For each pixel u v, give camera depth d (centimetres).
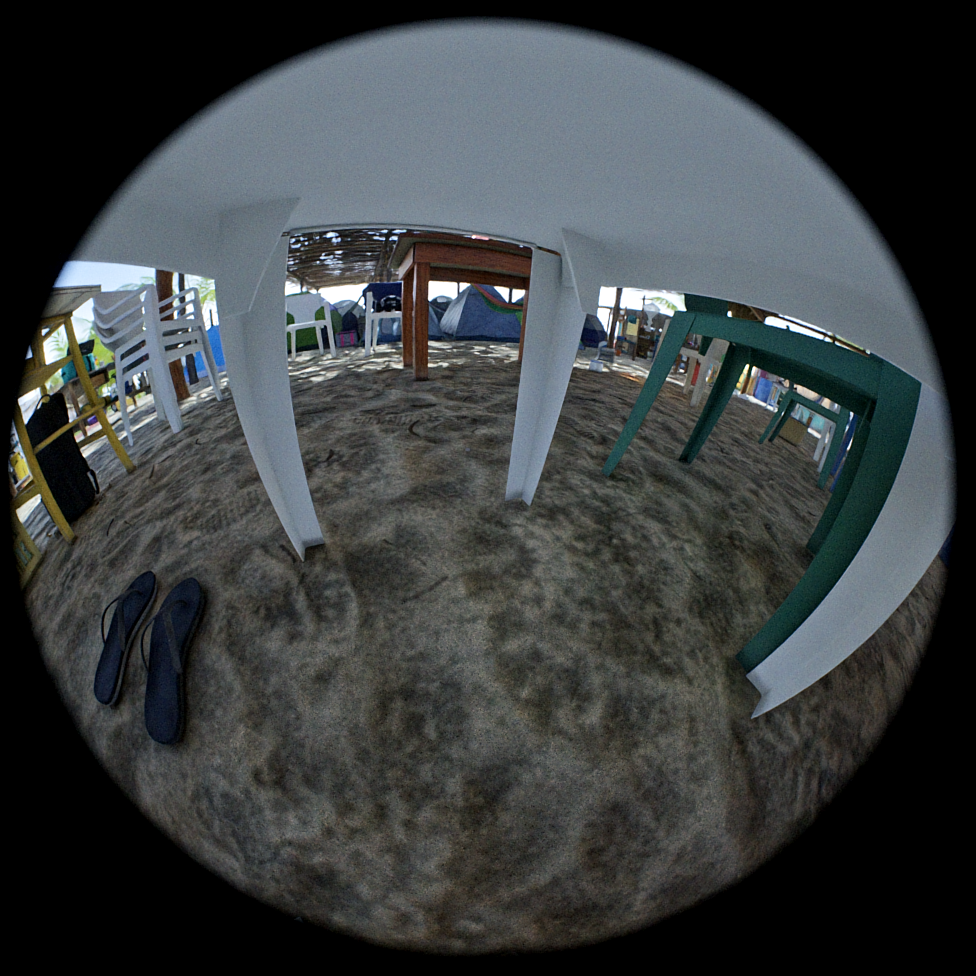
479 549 41.5
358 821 10.1
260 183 5.1
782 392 669.3
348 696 21.3
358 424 80.9
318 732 17.0
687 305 37.8
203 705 13.8
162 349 58.2
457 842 9.9
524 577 37.2
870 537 7.2
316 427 77.9
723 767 11.5
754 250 7.9
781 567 35.6
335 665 23.9
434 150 6.3
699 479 65.7
